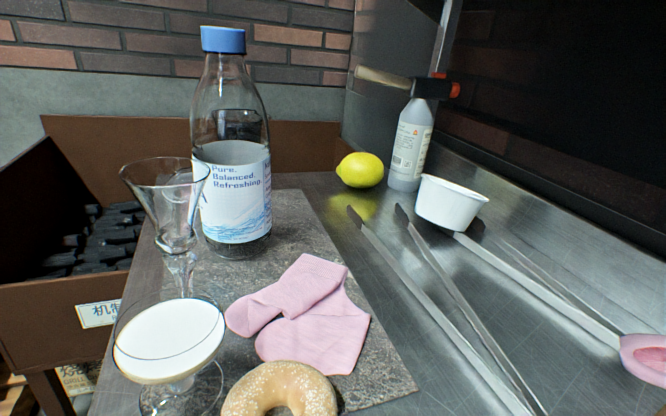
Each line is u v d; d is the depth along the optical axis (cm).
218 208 37.2
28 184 85.7
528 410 26.6
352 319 34.1
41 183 92.2
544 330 37.3
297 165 131.9
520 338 35.8
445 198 50.2
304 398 24.6
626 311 41.7
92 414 24.6
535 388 30.5
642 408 29.8
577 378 32.0
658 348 31.3
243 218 38.3
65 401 87.8
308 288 36.5
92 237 95.9
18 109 96.3
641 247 40.5
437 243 51.6
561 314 40.0
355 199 62.8
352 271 43.1
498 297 41.5
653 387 32.0
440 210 51.0
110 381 26.9
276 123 120.9
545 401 29.5
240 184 36.0
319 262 42.8
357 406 26.9
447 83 60.7
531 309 40.2
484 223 59.5
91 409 24.9
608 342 35.9
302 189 64.3
